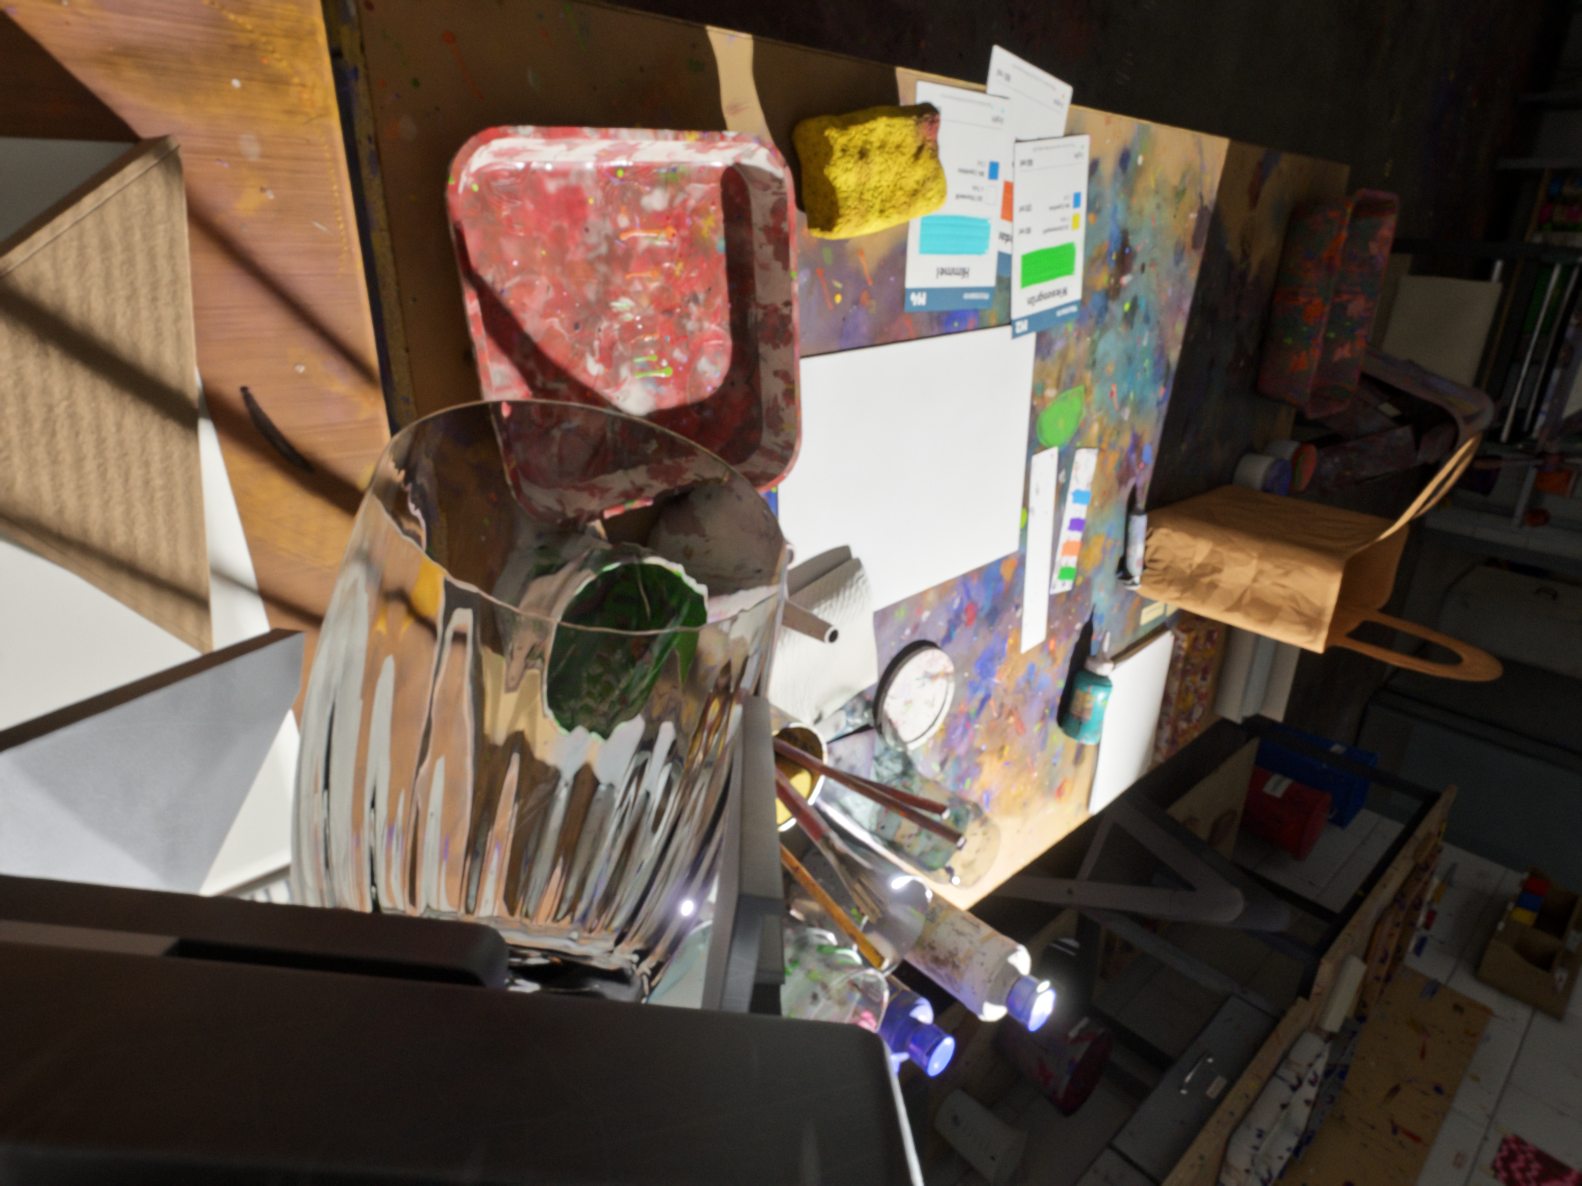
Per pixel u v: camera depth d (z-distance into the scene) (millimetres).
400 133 407
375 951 77
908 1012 781
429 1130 55
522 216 453
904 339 676
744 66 517
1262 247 1053
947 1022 2296
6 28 234
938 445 740
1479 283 2305
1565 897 3548
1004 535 848
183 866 123
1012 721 969
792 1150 58
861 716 778
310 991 65
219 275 280
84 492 244
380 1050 61
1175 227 903
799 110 552
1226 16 2199
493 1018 66
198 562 268
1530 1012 3157
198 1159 50
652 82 482
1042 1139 2641
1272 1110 2070
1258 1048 2223
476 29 416
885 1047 73
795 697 701
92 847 103
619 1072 63
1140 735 1206
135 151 244
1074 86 1874
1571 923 3362
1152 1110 2053
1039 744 1030
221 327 284
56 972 62
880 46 1494
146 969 64
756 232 547
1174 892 1769
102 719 102
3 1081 53
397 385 453
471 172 426
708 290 542
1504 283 4686
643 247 504
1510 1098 2829
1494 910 3639
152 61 255
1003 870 1061
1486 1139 2693
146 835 113
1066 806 1133
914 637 798
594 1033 66
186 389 253
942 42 1586
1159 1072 2869
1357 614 1041
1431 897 3114
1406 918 3104
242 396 294
